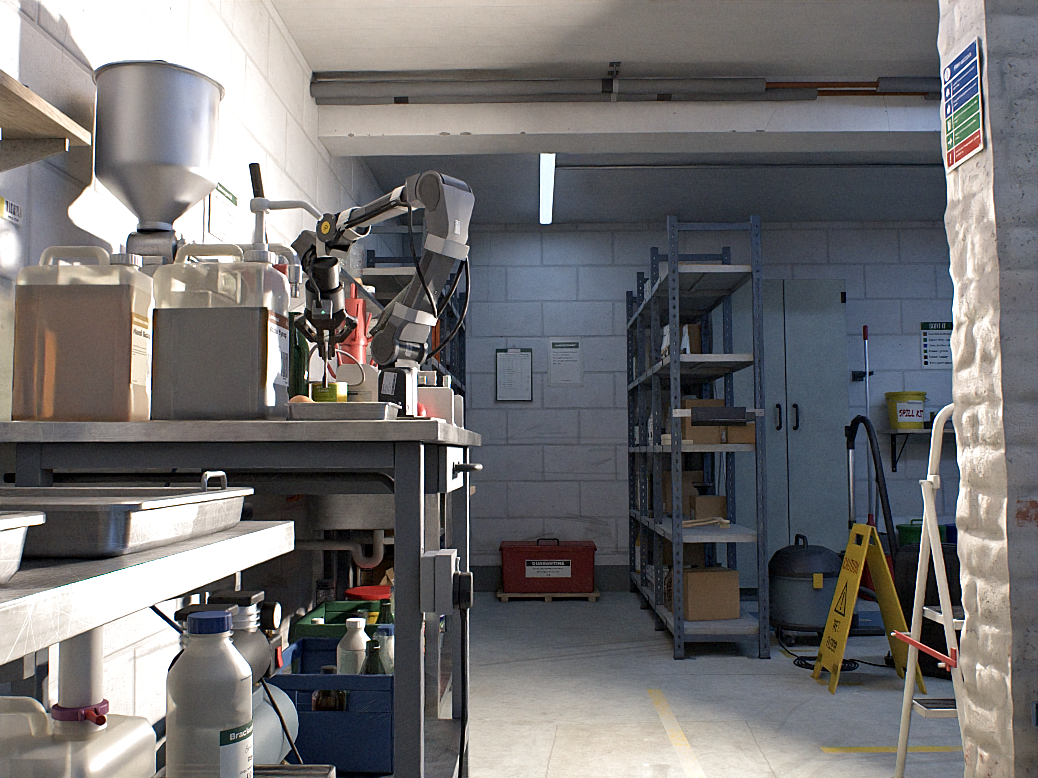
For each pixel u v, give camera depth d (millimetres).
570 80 3460
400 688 1375
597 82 3453
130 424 1378
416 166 4723
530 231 5909
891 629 3433
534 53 3388
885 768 2484
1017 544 1601
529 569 5380
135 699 1938
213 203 2417
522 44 3312
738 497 5316
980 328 1698
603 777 2441
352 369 2069
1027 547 1599
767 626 3834
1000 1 1661
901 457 5770
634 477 5743
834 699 3190
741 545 5299
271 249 1696
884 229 5868
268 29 2950
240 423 1375
